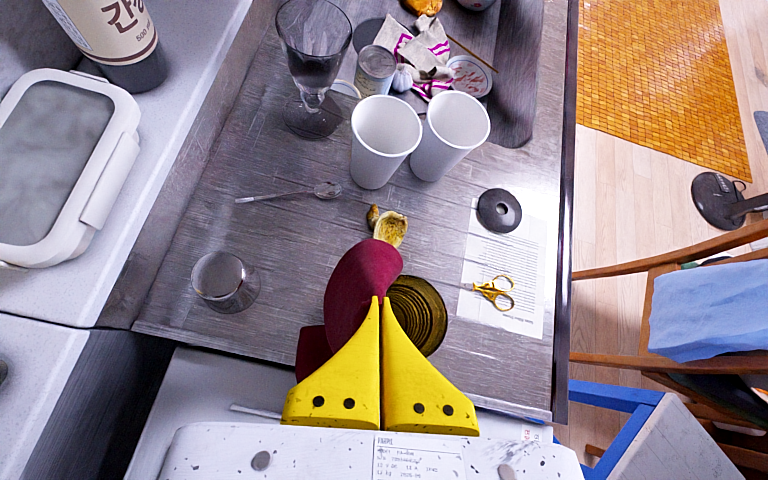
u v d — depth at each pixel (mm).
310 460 107
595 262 1548
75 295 269
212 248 403
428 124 390
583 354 1222
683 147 1894
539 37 642
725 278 798
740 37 2358
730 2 2464
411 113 391
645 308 1105
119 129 265
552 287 488
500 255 484
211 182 425
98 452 363
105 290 284
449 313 442
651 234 1669
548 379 447
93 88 270
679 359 899
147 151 314
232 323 385
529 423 446
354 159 418
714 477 562
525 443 121
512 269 482
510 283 475
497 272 475
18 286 263
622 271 1252
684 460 559
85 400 313
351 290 222
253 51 480
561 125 583
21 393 245
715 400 976
